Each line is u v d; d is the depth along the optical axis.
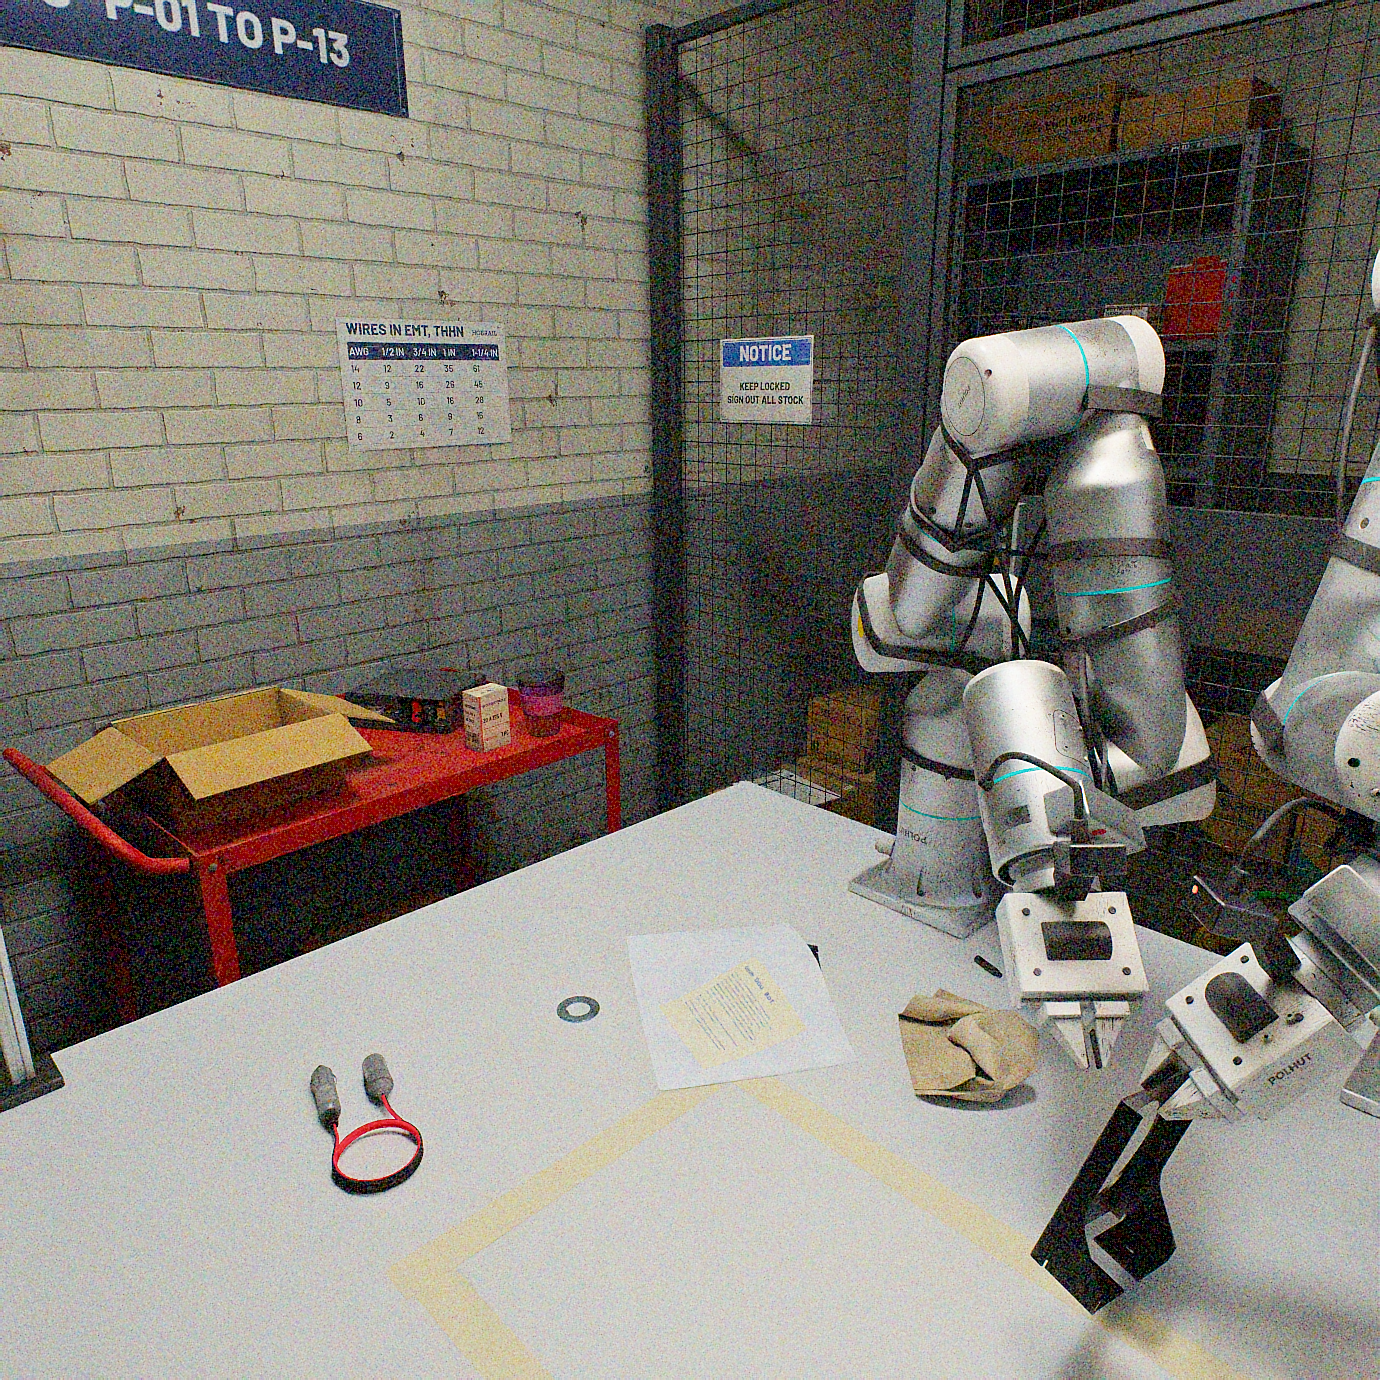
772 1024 1.090
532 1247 0.828
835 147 3.116
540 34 2.351
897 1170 0.904
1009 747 0.891
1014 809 0.863
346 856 2.433
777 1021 1.092
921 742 1.289
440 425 2.372
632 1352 0.738
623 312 2.680
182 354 1.961
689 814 1.647
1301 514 3.215
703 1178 0.897
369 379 2.230
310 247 2.088
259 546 2.139
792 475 3.287
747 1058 1.053
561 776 2.858
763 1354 0.735
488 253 2.372
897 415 2.259
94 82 1.776
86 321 1.840
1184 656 3.111
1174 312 3.212
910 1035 1.087
